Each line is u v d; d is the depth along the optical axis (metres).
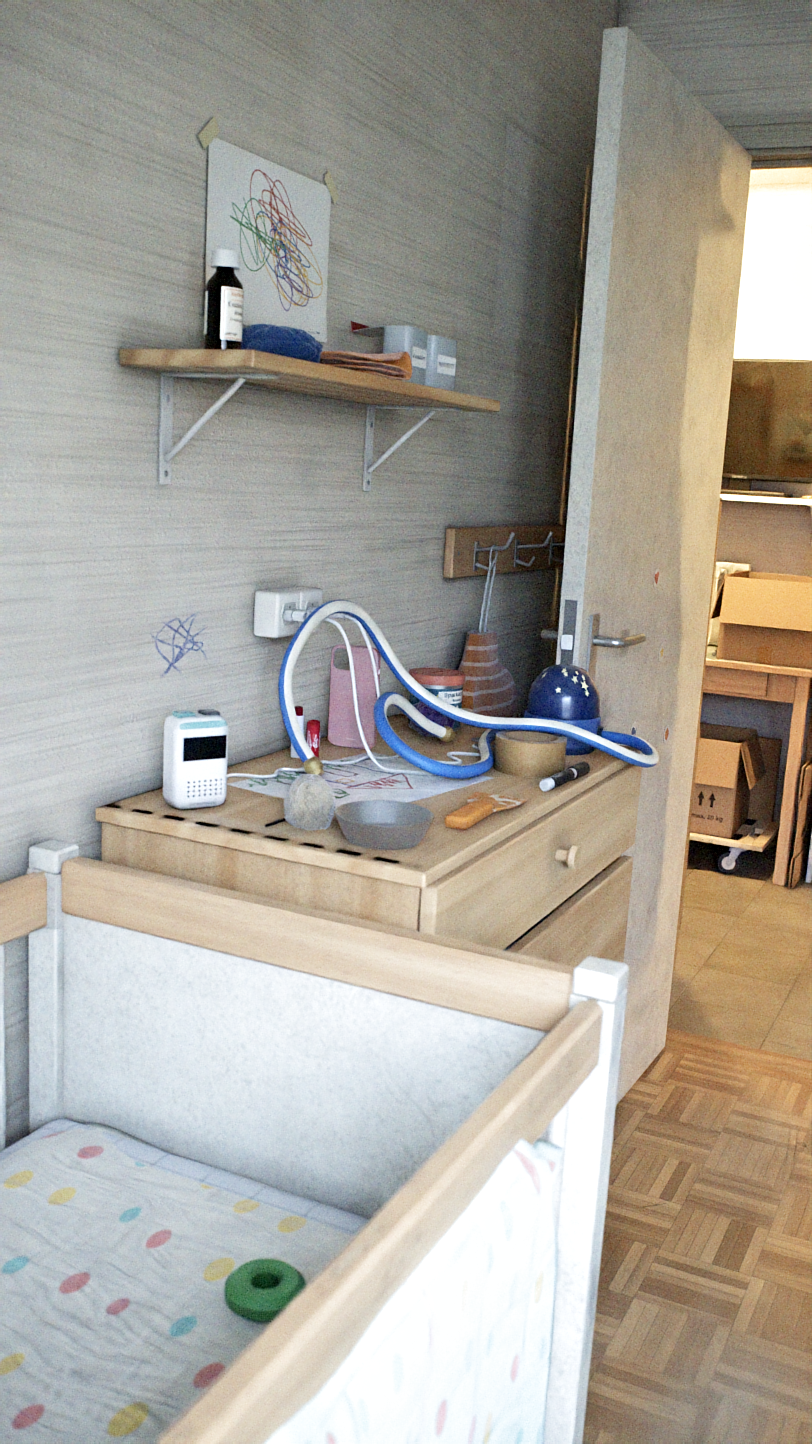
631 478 2.255
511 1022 1.168
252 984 1.298
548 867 1.644
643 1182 2.449
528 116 2.382
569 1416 1.196
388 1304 0.758
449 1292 0.803
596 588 2.172
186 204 1.509
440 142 2.075
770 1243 2.267
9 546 1.324
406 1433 0.772
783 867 4.373
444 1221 0.827
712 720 4.926
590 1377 1.896
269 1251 1.171
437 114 2.053
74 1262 1.139
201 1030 1.335
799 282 4.557
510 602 2.626
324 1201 1.299
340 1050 1.263
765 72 2.639
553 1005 1.146
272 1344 0.655
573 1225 1.165
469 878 1.399
